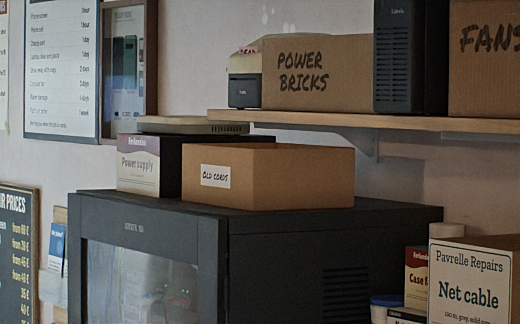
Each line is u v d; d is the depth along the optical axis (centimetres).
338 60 210.9
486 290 190.5
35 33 392.0
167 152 247.8
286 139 279.2
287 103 223.8
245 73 237.8
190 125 249.0
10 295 411.6
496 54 179.7
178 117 251.1
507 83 178.0
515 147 219.7
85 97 361.8
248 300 216.3
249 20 291.2
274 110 227.5
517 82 176.4
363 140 251.5
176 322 244.4
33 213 394.1
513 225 220.3
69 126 371.2
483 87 181.9
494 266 188.9
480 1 182.1
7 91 415.7
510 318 186.0
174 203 235.6
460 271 195.5
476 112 183.1
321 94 215.1
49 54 383.0
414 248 211.9
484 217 226.5
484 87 181.7
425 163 240.0
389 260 229.9
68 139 372.1
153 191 249.4
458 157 232.2
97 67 355.1
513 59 177.0
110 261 253.6
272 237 218.0
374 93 196.9
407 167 244.5
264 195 222.6
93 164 361.4
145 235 235.0
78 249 259.9
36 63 391.5
